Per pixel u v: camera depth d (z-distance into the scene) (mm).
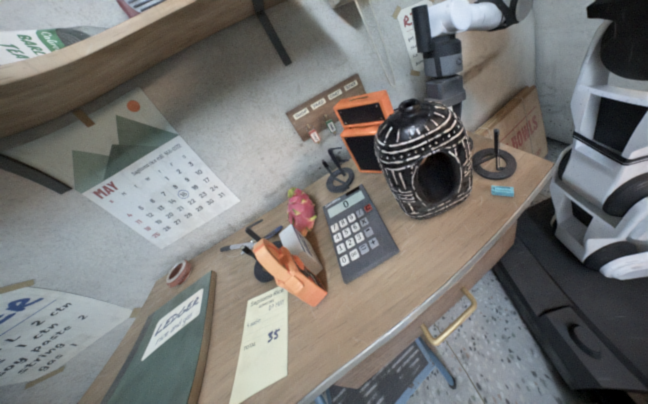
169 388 270
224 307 376
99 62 240
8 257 383
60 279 427
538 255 629
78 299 453
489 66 867
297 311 324
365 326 269
